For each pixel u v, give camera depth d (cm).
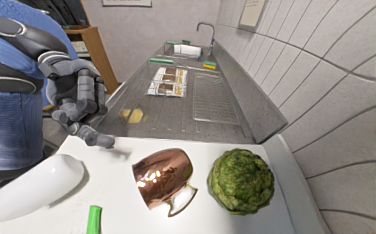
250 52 44.0
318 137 17.7
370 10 11.1
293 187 20.0
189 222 17.0
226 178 16.2
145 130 31.8
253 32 41.5
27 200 10.2
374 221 9.9
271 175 16.1
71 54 47.7
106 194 17.3
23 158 22.5
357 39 11.6
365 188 10.4
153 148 25.6
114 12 96.7
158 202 13.4
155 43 130.5
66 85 14.3
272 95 31.4
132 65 152.1
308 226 14.7
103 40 119.2
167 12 104.0
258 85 37.5
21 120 16.8
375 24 10.7
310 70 19.5
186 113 39.9
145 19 107.6
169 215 13.6
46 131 96.7
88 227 12.2
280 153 25.0
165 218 16.9
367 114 10.7
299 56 21.9
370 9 11.1
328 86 15.9
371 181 10.1
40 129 22.5
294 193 19.5
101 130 28.1
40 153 26.8
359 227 10.6
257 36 38.7
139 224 15.5
